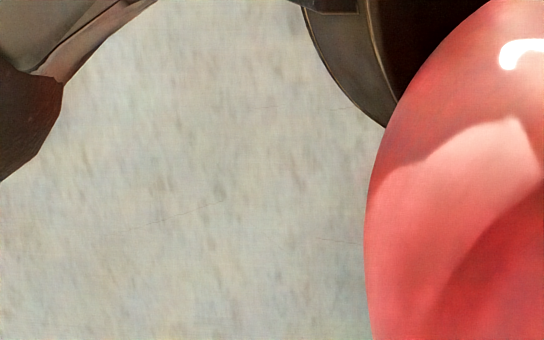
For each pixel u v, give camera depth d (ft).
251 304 0.941
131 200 0.895
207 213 0.893
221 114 0.840
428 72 0.279
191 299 0.946
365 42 0.364
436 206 0.221
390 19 0.351
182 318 0.960
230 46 0.807
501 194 0.204
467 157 0.220
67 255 0.936
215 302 0.945
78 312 0.972
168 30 0.805
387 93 0.373
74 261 0.939
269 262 0.913
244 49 0.807
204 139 0.854
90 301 0.963
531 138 0.208
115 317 0.969
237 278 0.927
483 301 0.199
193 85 0.828
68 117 0.857
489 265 0.199
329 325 0.944
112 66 0.827
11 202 0.911
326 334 0.950
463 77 0.250
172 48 0.813
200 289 0.938
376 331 0.249
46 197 0.904
